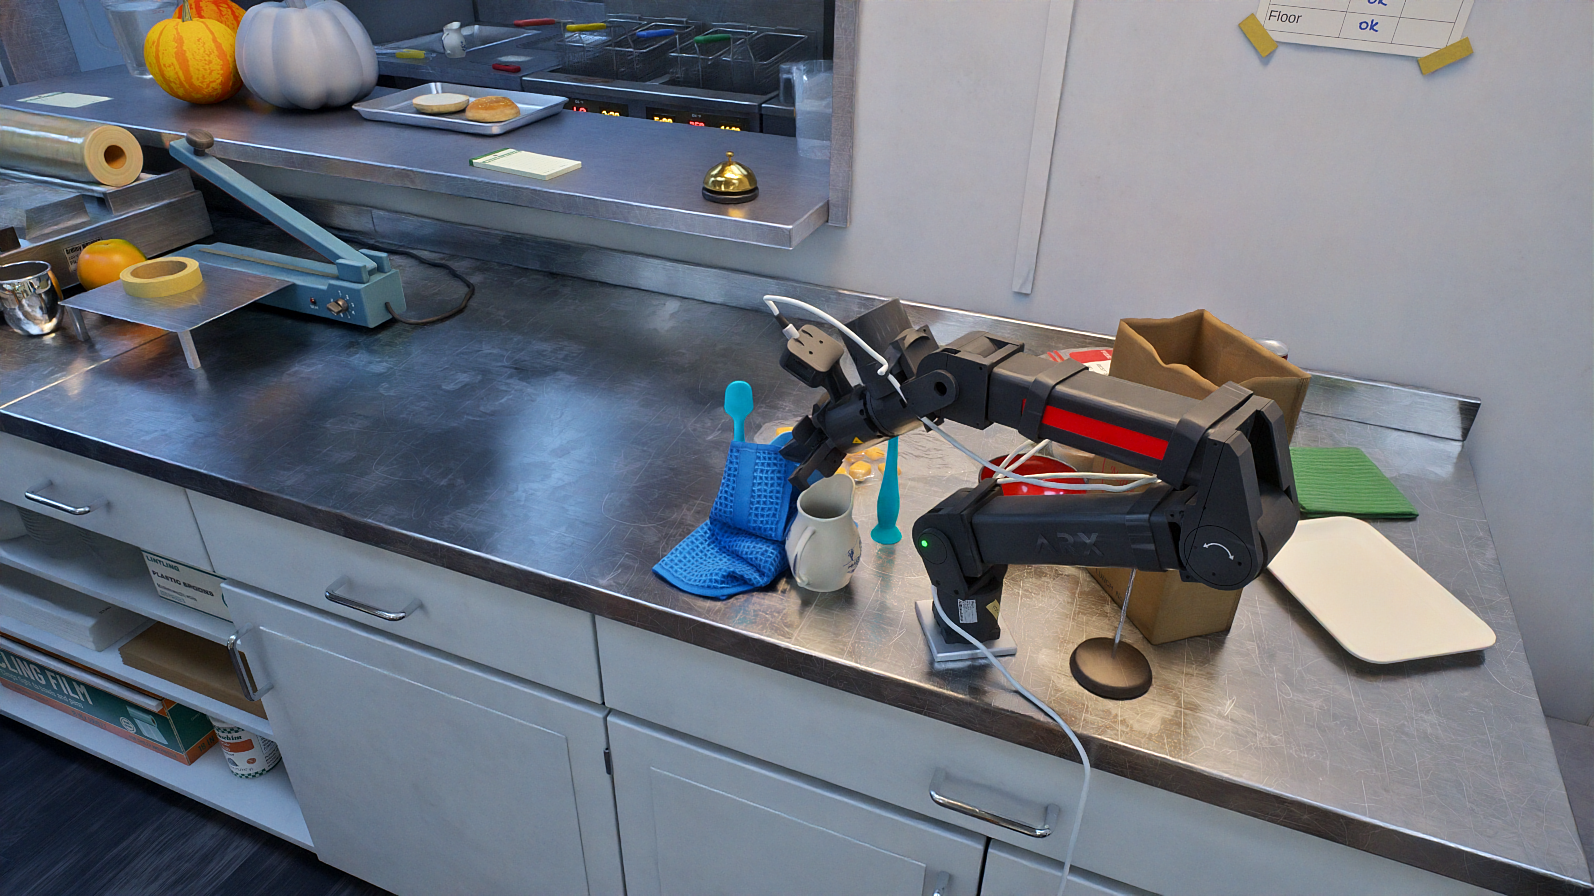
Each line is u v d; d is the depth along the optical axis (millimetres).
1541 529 1353
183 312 1461
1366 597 1040
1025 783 951
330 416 1335
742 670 1029
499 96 1899
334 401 1370
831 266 1577
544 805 1295
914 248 1509
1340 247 1284
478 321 1598
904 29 1363
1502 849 786
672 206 1470
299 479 1205
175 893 1733
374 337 1543
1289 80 1218
